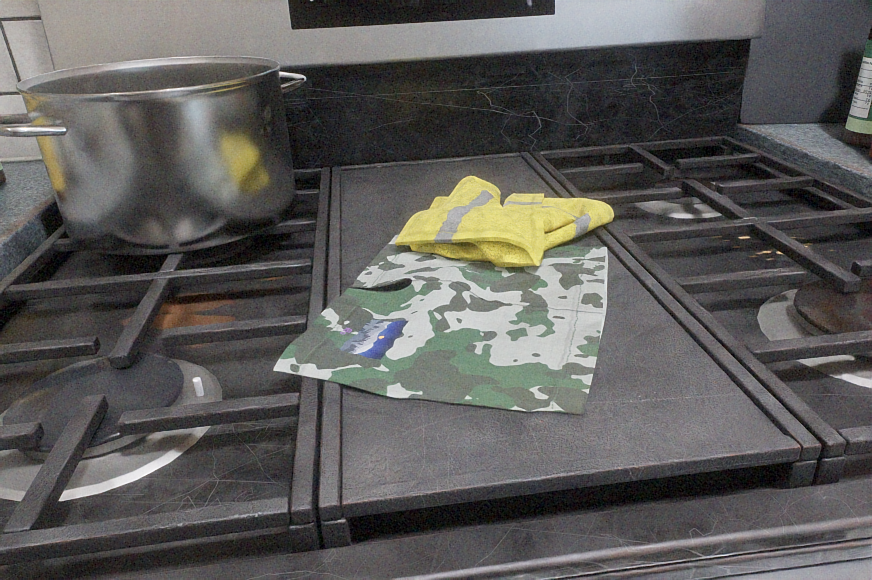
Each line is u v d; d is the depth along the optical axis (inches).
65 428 13.44
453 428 13.06
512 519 12.34
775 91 32.03
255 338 18.79
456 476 11.66
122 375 15.94
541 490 11.66
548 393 13.82
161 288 19.16
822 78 31.63
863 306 17.39
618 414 13.24
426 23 27.42
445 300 16.98
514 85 29.65
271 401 13.92
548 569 10.91
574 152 30.84
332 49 27.29
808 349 15.00
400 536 12.09
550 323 16.45
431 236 19.84
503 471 11.72
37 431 13.52
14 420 14.60
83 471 13.87
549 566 10.90
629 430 12.79
